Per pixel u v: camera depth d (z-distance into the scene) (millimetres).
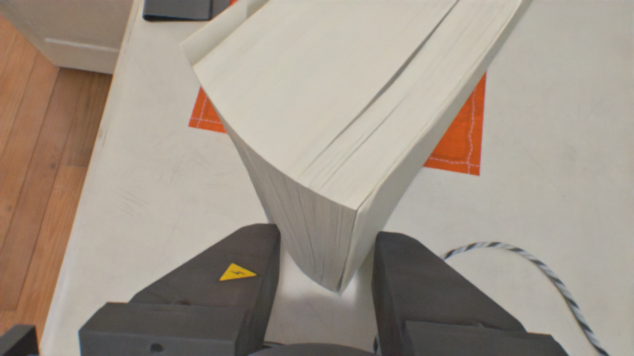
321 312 226
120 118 264
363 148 62
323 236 89
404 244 163
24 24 1119
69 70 1319
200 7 285
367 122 63
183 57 277
